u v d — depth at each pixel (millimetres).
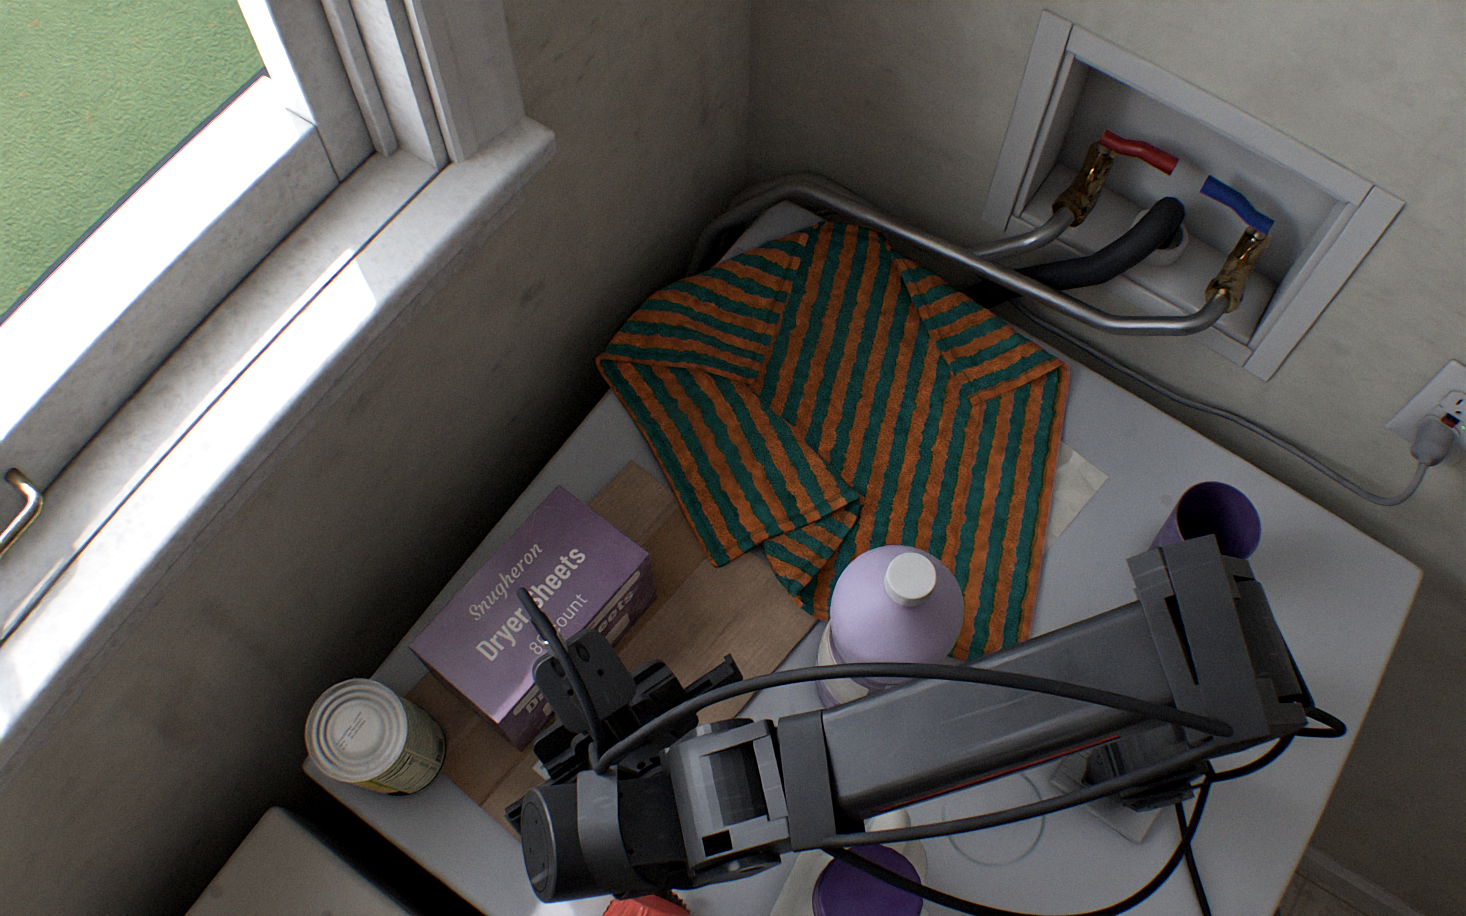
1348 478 1031
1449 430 891
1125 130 975
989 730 509
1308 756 901
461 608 831
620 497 981
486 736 891
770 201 1080
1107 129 987
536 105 813
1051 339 1146
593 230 999
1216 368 1030
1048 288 994
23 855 721
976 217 1069
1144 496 998
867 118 1048
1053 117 916
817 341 1050
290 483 799
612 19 834
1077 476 1004
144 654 743
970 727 513
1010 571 960
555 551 852
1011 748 502
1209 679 463
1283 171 904
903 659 740
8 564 626
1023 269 1054
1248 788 889
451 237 733
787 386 1029
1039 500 988
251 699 906
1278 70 749
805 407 1021
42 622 612
